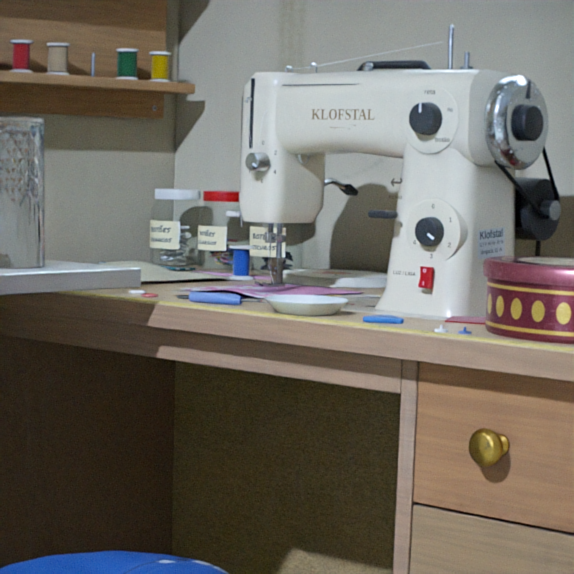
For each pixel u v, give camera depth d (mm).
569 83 1845
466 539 1423
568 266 1363
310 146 1720
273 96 1735
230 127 2216
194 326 1586
